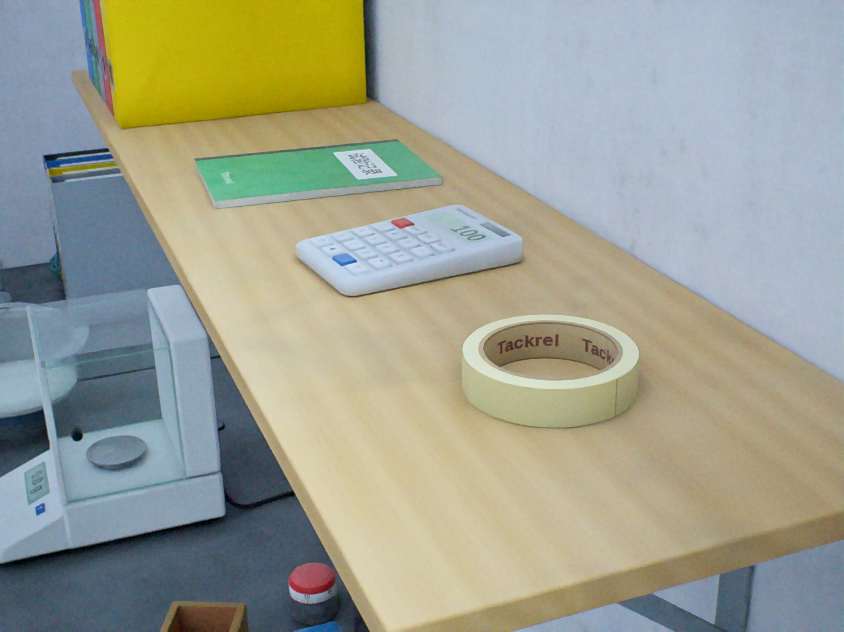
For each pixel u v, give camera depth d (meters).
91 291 2.366
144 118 1.253
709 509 0.534
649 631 0.931
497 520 0.529
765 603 0.768
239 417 2.005
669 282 0.800
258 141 1.187
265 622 1.483
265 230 0.921
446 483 0.559
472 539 0.515
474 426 0.612
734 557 0.515
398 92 1.287
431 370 0.677
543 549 0.507
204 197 1.008
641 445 0.590
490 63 1.043
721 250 0.751
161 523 1.660
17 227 2.702
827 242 0.652
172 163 1.114
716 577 0.821
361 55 1.317
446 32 1.128
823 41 0.628
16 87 2.587
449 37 1.123
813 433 0.598
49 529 1.602
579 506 0.538
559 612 0.487
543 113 0.960
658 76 0.787
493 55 1.034
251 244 0.890
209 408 1.621
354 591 0.497
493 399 0.617
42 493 1.665
